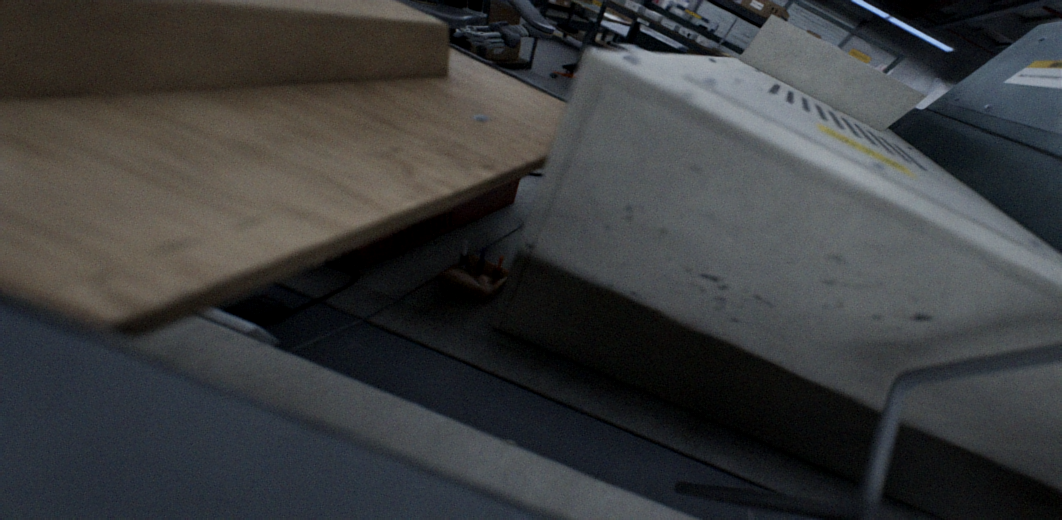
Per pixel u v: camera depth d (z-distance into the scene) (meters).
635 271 0.231
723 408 0.382
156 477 0.070
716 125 0.137
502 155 0.212
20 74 0.116
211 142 0.136
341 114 0.181
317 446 0.083
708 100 0.146
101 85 0.131
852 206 0.146
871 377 0.243
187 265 0.101
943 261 0.153
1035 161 0.288
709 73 0.209
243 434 0.080
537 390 0.373
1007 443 0.255
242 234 0.114
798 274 0.187
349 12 0.187
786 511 0.193
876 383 0.247
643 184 0.171
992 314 0.167
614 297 0.267
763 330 0.239
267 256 0.111
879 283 0.174
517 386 0.365
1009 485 0.310
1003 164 0.316
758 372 0.290
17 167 0.103
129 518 0.065
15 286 0.083
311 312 0.342
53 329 0.081
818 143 0.171
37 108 0.119
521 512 0.088
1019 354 0.154
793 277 0.190
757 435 0.419
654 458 0.363
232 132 0.144
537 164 0.229
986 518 0.397
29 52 0.114
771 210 0.160
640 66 0.145
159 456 0.072
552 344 0.392
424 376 0.338
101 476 0.068
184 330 0.244
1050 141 0.290
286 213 0.126
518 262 0.270
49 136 0.113
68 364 0.077
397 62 0.226
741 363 0.287
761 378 0.297
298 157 0.148
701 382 0.344
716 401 0.372
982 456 0.283
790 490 0.398
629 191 0.178
